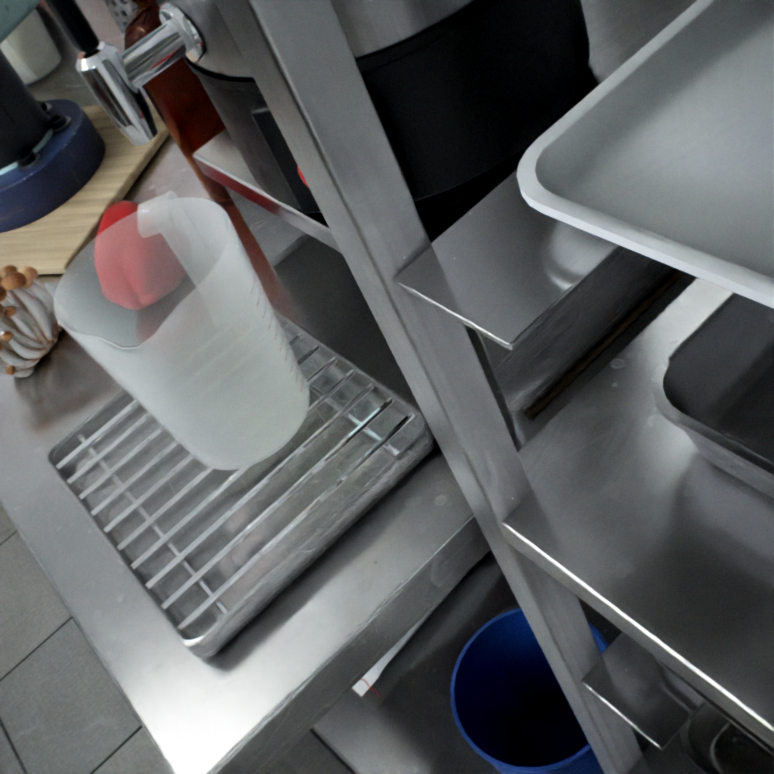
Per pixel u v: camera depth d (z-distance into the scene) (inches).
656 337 19.70
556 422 19.14
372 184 12.81
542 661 42.89
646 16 24.50
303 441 25.54
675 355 16.92
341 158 12.33
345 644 21.27
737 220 11.98
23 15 37.34
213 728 20.92
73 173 38.60
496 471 17.26
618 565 16.61
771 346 18.22
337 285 29.73
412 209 13.43
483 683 41.46
